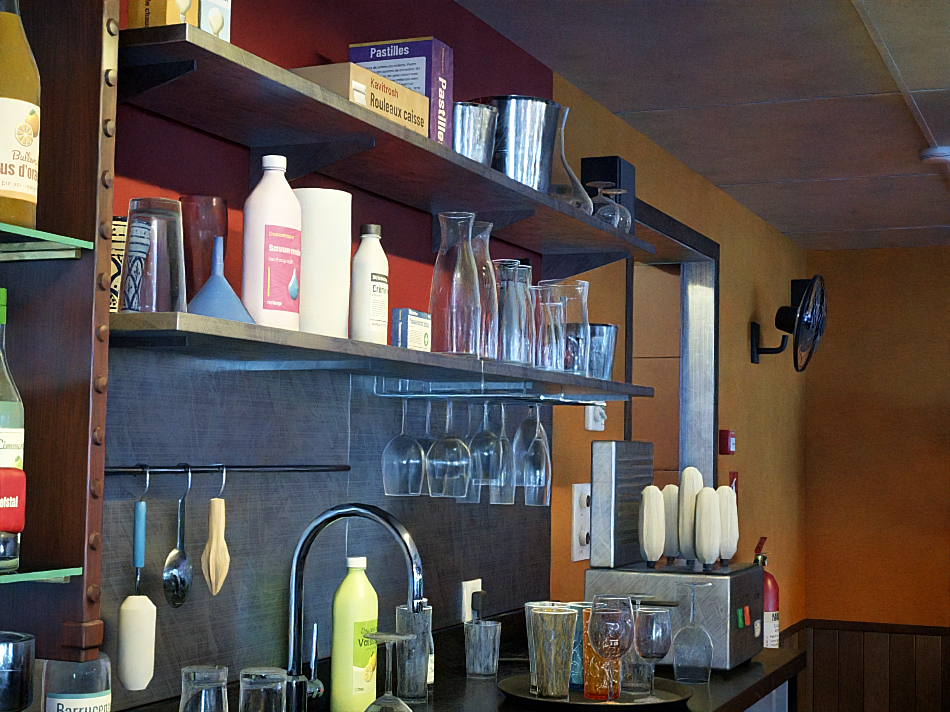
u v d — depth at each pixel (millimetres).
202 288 1979
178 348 2045
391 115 2342
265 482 2387
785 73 3719
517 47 3505
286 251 2101
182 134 2220
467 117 2717
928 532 6660
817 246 6813
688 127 4359
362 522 2700
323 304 2204
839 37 3389
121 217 1889
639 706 2515
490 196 2776
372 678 2502
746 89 3891
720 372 5357
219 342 1908
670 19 3272
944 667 6596
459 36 3187
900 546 6703
